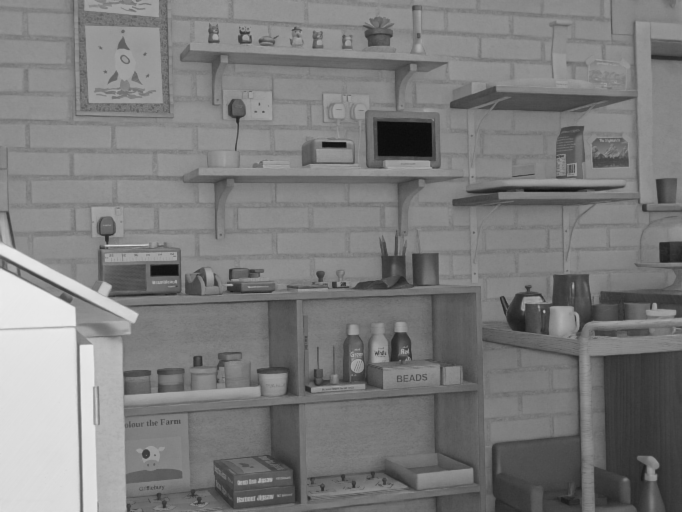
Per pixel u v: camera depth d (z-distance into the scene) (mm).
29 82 2620
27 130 2620
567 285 2959
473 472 2749
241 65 2809
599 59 3197
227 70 2797
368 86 2937
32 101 2622
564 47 2865
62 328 606
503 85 2748
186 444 2721
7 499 594
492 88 2758
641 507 2709
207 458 2762
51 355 603
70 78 2655
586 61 3180
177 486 2701
